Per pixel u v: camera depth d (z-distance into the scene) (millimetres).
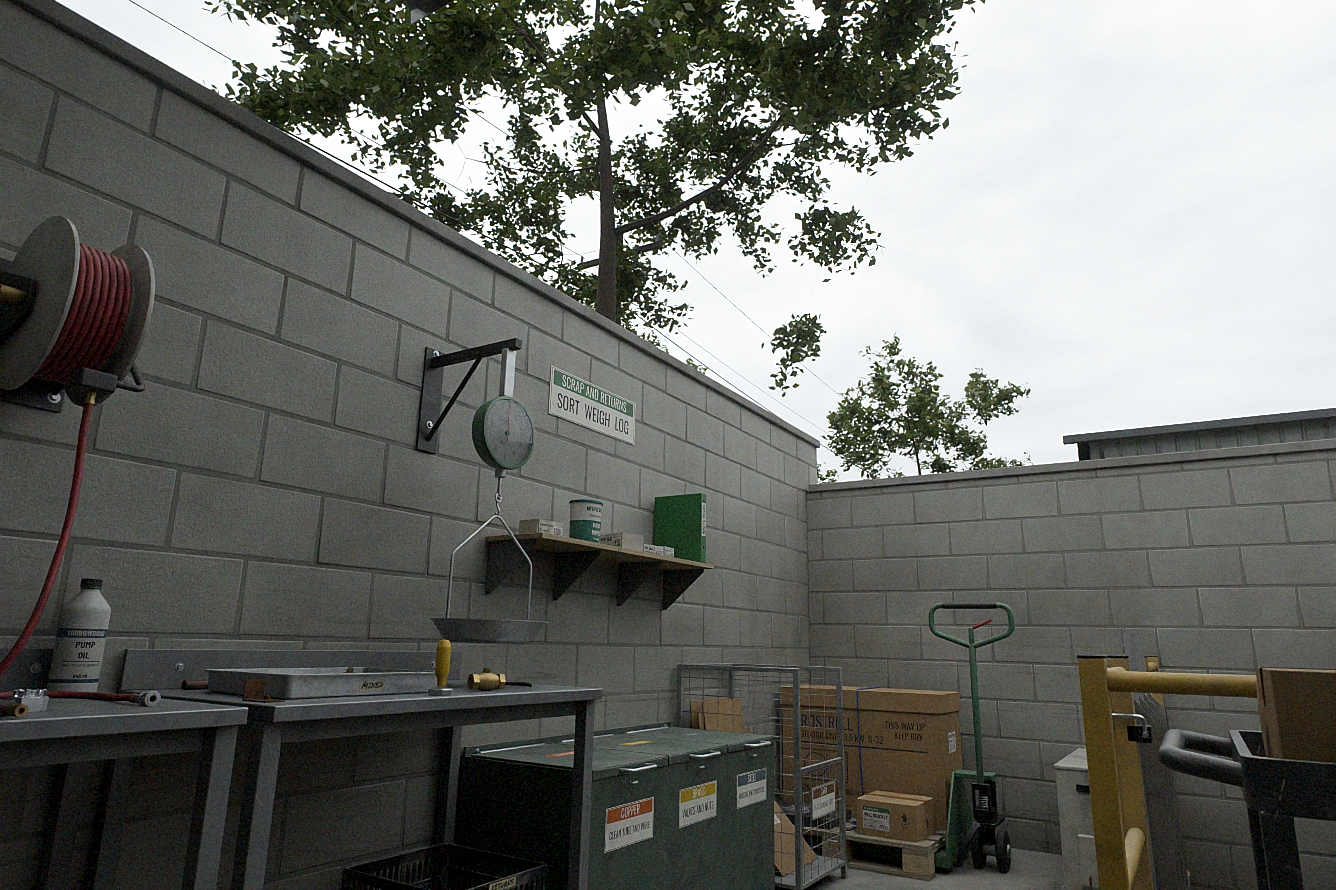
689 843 2773
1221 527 4126
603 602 3383
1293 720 1108
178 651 1922
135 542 1892
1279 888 1039
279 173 2311
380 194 2586
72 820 1685
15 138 1773
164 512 1953
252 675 1727
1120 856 1586
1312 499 3955
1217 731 3962
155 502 1938
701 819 2852
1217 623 4052
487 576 2823
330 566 2319
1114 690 1663
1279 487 4034
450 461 2746
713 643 4122
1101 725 1649
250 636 2100
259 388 2192
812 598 5201
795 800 3348
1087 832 3474
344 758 2291
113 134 1945
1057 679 4372
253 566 2125
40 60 1829
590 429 3434
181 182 2071
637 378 3787
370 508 2452
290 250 2316
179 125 2082
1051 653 4414
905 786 4168
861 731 4343
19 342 1545
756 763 3246
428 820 2512
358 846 2298
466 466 2807
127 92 1982
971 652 3994
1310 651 3839
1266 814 1061
